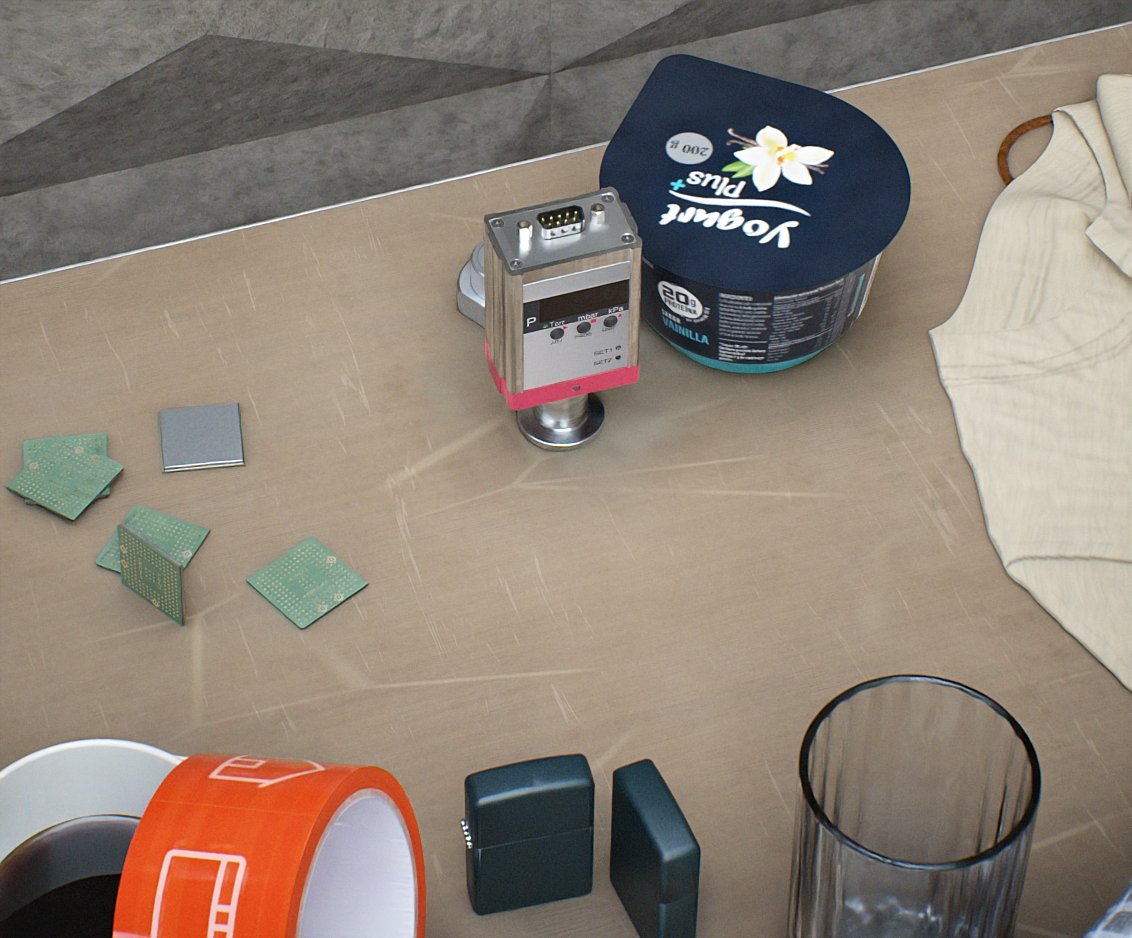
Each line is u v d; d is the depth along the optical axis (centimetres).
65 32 121.8
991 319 115.6
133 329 116.1
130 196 131.2
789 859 99.6
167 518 109.6
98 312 116.7
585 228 106.4
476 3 129.2
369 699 104.2
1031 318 115.6
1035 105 123.8
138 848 87.6
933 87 124.6
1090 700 103.7
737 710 103.7
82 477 110.5
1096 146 121.3
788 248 109.8
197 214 132.7
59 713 104.0
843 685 104.3
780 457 111.3
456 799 101.4
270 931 85.3
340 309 116.7
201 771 89.6
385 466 111.3
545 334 107.2
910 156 121.9
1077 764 101.9
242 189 132.7
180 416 112.7
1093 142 121.5
